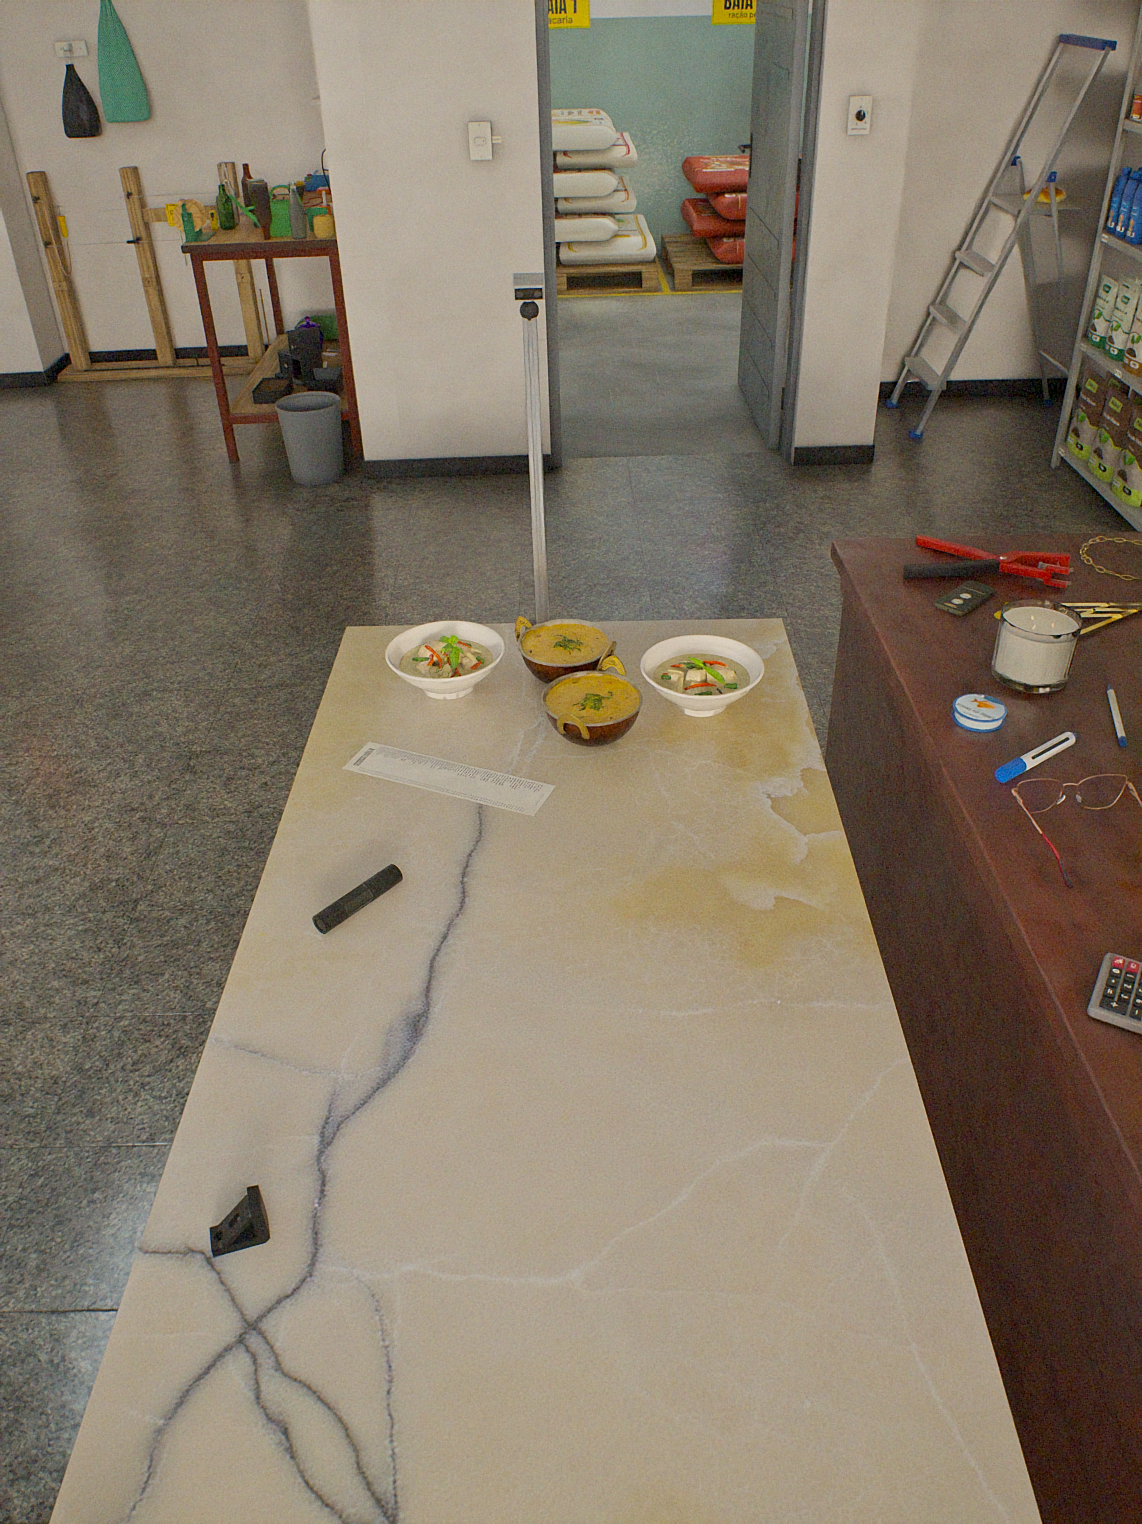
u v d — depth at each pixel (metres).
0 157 5.345
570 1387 0.924
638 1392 0.919
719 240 7.037
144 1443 0.893
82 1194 1.992
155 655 3.529
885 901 1.792
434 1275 1.007
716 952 1.322
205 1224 1.051
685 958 1.316
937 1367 0.928
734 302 6.800
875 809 1.834
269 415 4.729
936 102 4.645
